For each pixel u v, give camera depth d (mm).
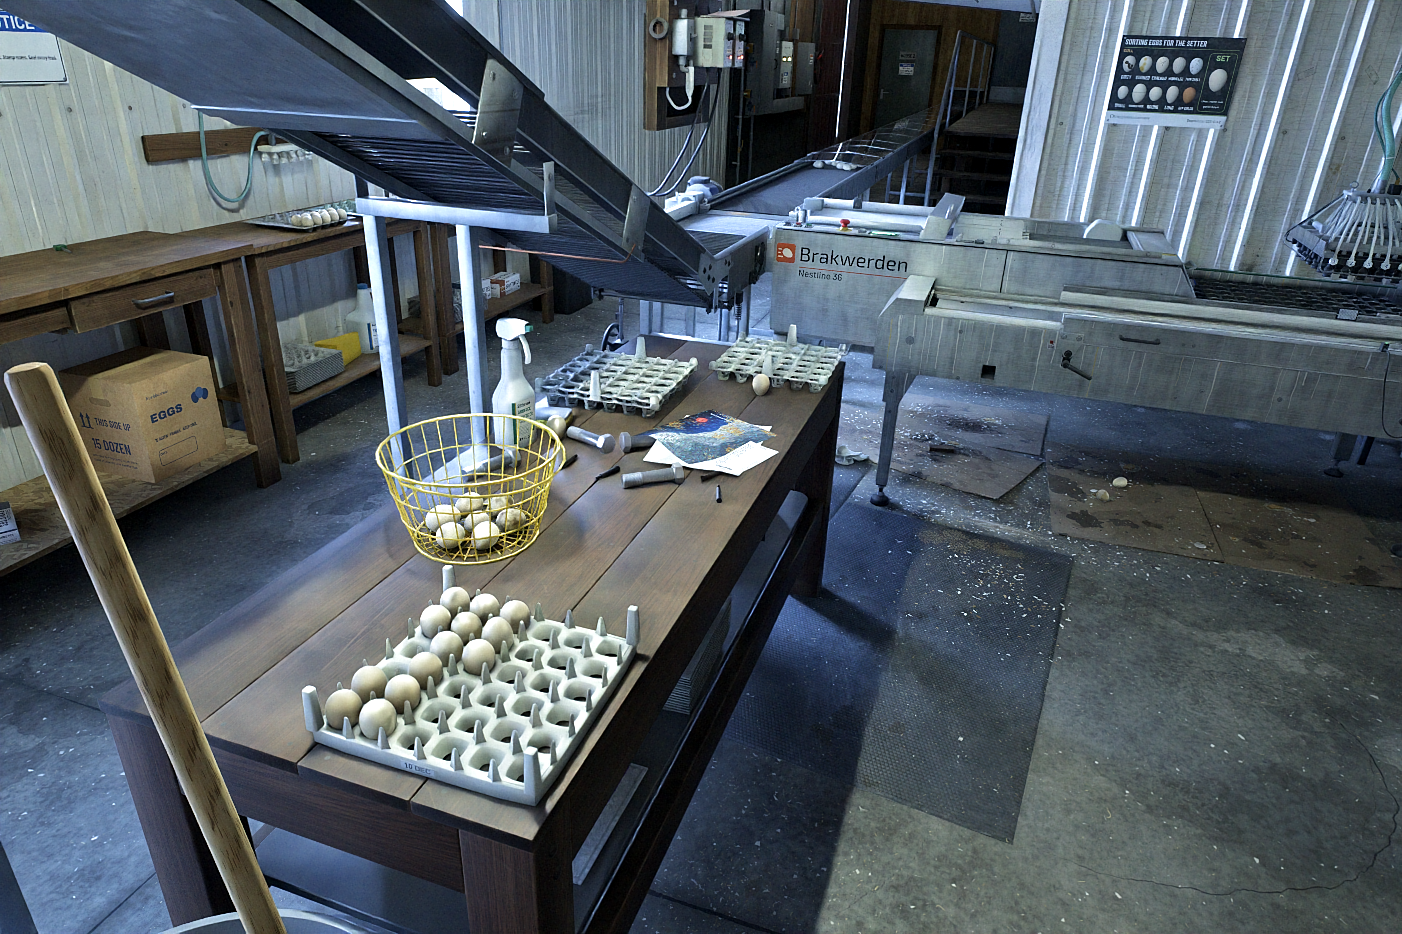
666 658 1348
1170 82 3924
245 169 3625
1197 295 3282
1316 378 2732
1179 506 3457
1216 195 4045
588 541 1569
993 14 15086
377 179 1950
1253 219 4027
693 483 1793
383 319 2072
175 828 1226
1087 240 3606
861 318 3538
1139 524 3310
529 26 5431
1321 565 3077
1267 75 3814
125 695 1166
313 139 1756
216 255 2944
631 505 1698
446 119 1474
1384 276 2919
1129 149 4092
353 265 4315
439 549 1515
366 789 1038
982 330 3009
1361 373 2676
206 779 589
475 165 1799
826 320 3588
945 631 2649
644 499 1723
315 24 1177
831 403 2433
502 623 1232
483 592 1412
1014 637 2633
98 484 522
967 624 2686
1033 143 4189
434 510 1544
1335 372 2698
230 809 606
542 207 2065
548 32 5657
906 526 3237
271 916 638
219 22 1140
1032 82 4091
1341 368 2688
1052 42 4007
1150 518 3357
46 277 2563
